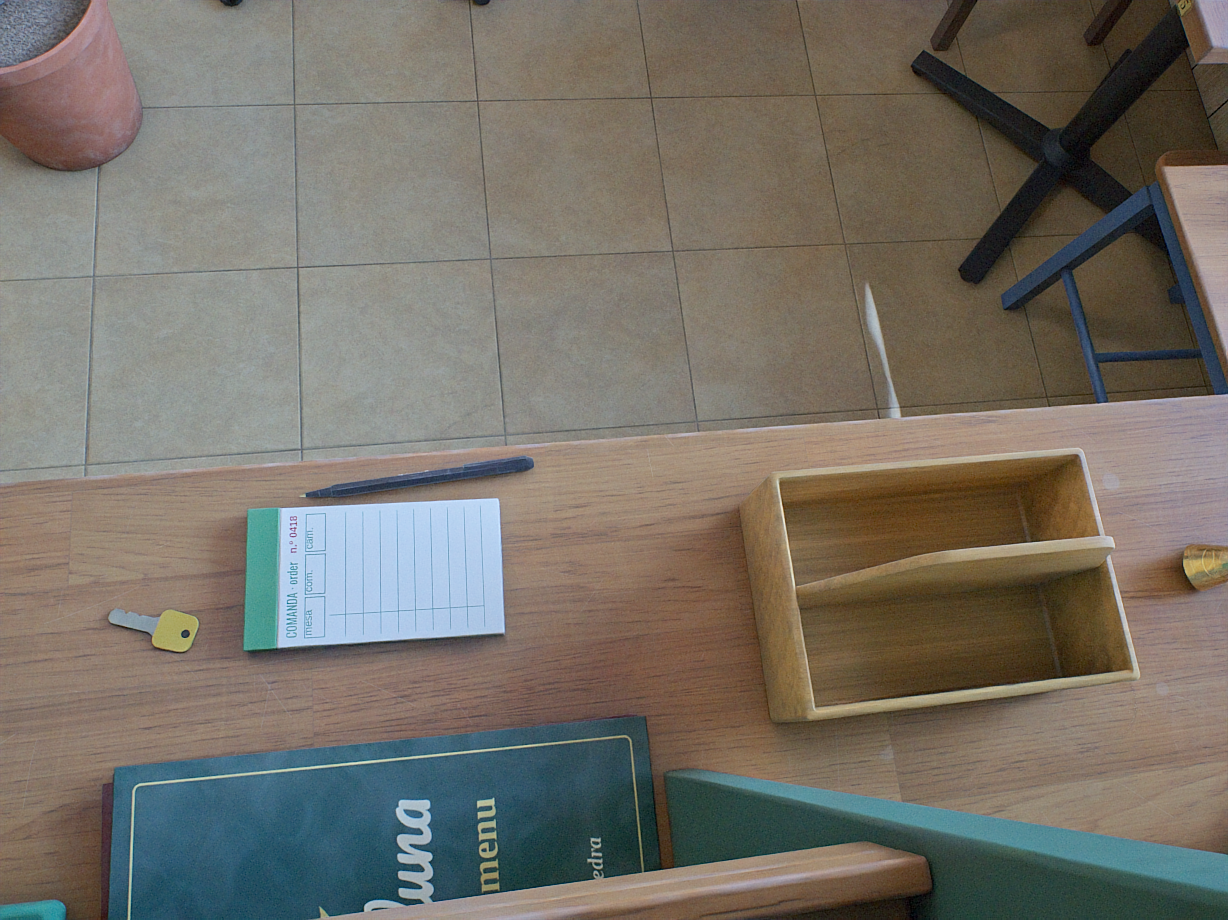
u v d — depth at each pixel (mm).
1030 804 564
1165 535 625
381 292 1593
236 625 537
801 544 586
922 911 200
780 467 605
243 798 501
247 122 1652
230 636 535
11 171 1573
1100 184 1785
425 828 508
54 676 518
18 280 1522
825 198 1755
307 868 496
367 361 1556
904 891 192
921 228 1763
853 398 1646
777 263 1704
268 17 1718
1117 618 526
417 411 1542
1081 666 562
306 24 1723
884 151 1802
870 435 619
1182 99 1931
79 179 1584
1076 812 566
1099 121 1664
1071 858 147
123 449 1466
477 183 1674
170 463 1469
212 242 1581
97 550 539
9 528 537
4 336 1493
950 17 1811
